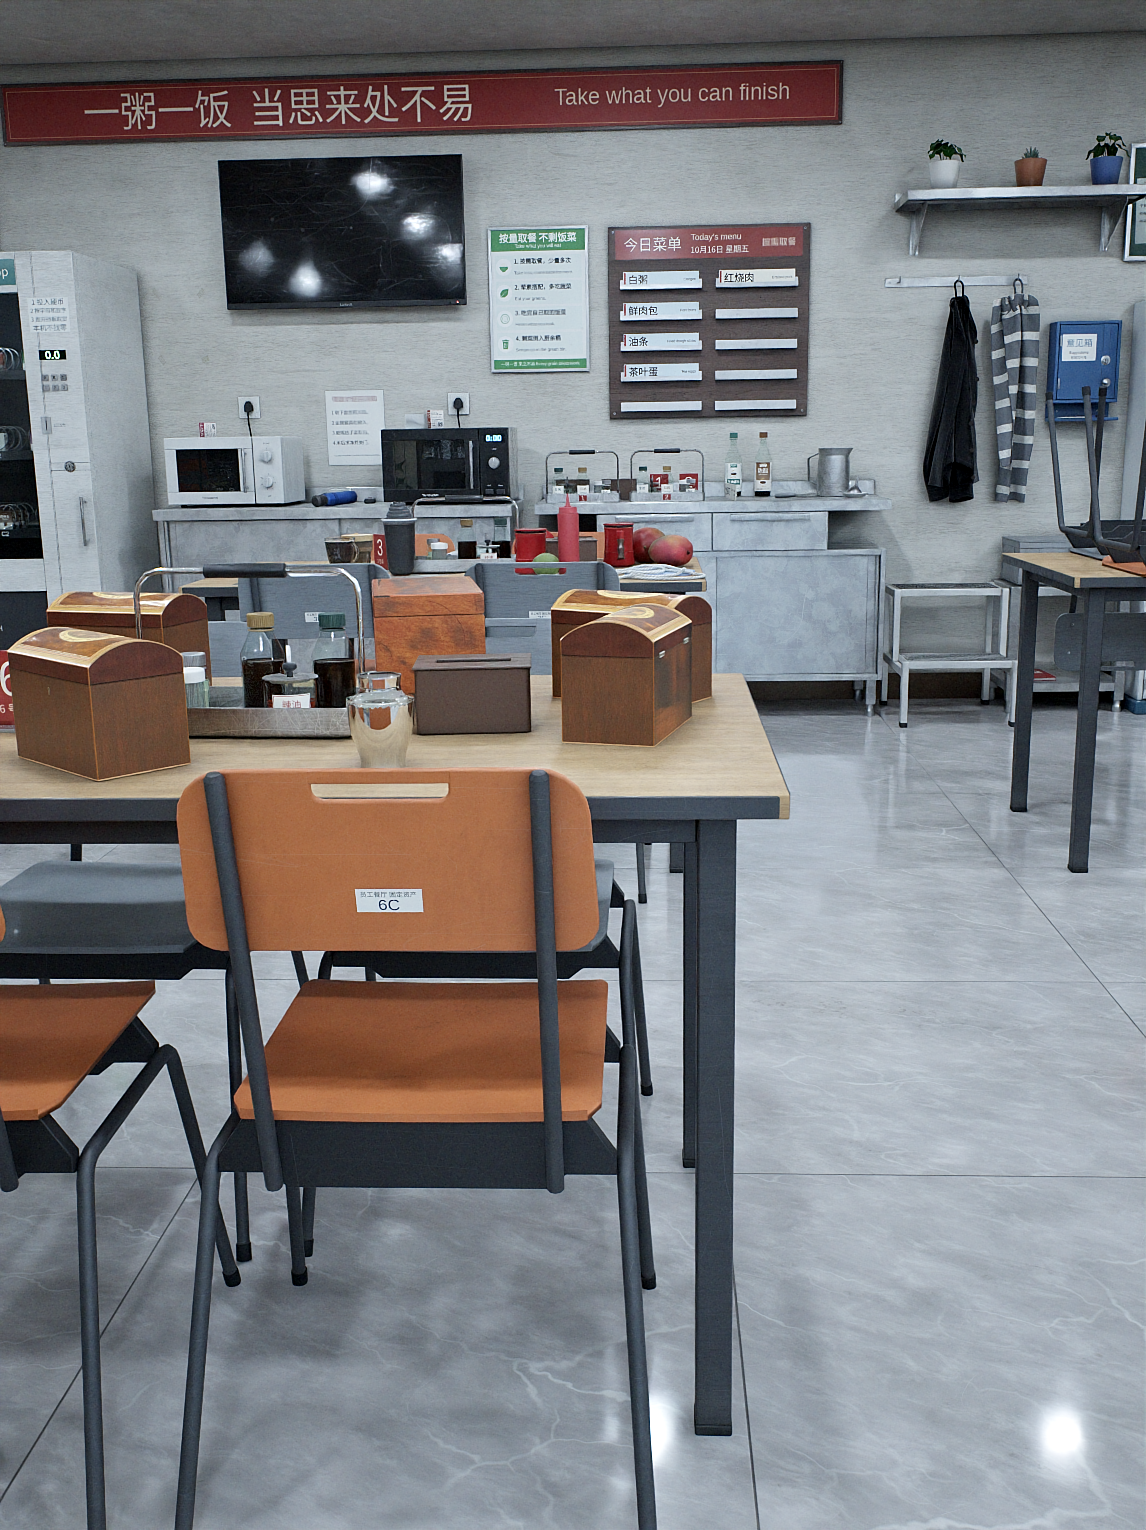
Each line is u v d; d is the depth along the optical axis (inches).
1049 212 223.34
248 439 220.23
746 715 71.12
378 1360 69.34
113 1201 84.34
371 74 223.22
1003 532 234.30
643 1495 55.31
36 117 227.10
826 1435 63.65
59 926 78.60
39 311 206.78
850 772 188.64
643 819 55.68
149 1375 68.49
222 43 216.16
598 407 233.05
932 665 215.61
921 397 230.30
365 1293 74.82
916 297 227.02
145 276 231.98
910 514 234.38
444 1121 56.14
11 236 231.62
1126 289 225.26
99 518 214.85
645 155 224.36
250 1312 73.34
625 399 231.85
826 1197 83.52
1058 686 225.64
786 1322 71.80
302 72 224.11
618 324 229.36
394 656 73.24
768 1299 73.74
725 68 220.72
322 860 50.60
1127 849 151.97
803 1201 83.13
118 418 222.70
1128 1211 81.51
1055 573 142.51
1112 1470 61.22
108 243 231.13
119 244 231.08
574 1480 61.14
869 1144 89.68
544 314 229.93
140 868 89.17
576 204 226.42
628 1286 56.10
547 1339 70.75
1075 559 154.90
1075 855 143.78
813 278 227.14
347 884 50.99
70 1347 70.72
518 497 236.12
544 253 227.90
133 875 87.75
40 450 211.15
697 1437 63.65
